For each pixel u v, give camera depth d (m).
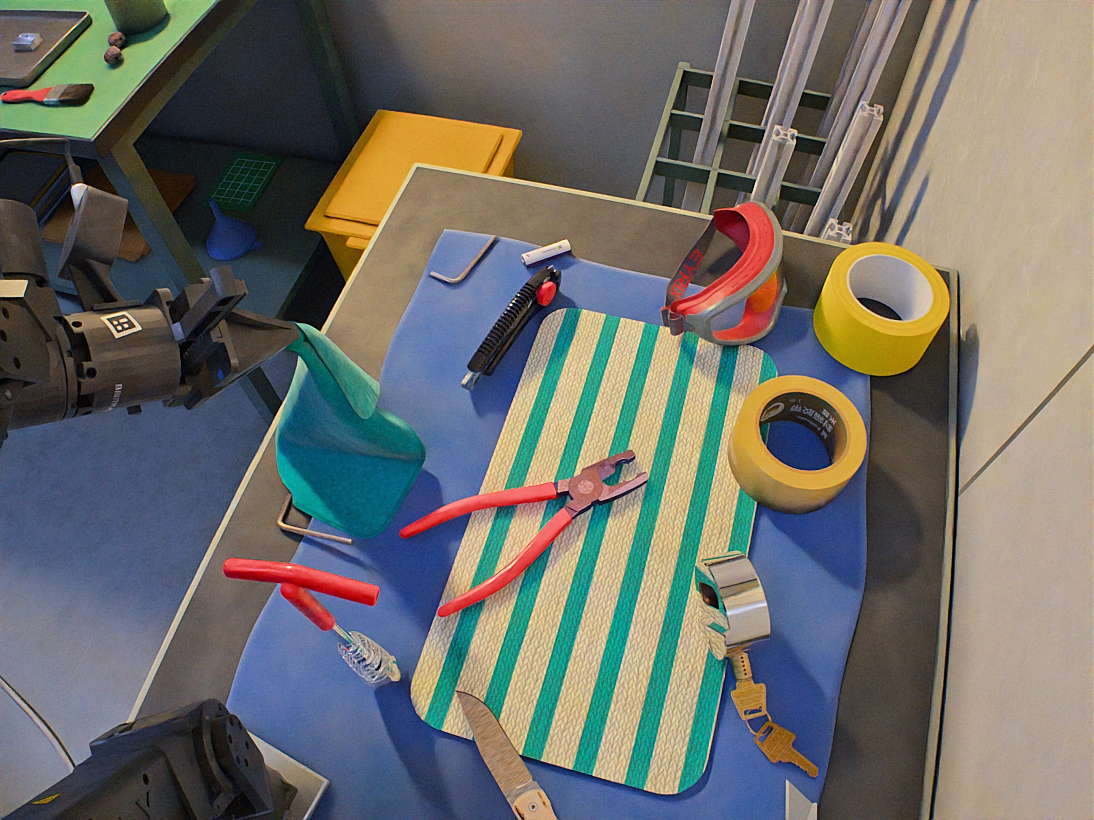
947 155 0.889
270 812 0.478
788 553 0.608
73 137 0.923
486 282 0.760
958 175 0.827
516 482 0.644
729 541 0.611
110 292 0.419
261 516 0.640
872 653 0.565
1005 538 0.521
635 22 1.315
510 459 0.655
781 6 1.208
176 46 1.016
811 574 0.598
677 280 0.745
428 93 1.585
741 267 0.670
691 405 0.676
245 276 1.600
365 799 0.523
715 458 0.649
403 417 0.683
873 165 1.401
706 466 0.645
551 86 1.486
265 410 1.592
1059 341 0.500
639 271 0.762
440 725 0.546
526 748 0.536
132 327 0.408
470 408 0.687
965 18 0.896
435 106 1.611
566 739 0.538
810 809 0.504
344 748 0.542
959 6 0.935
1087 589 0.394
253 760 0.451
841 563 0.601
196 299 0.431
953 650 0.561
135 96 0.968
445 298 0.751
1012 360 0.579
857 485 0.634
